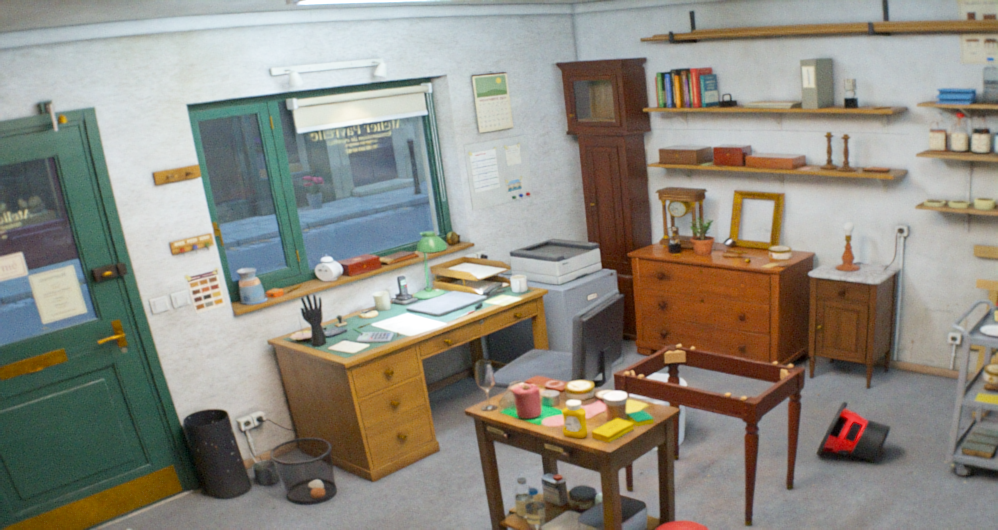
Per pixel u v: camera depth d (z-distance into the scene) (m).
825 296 4.325
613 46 5.054
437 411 4.537
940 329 4.314
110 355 3.415
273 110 3.936
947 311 4.257
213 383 3.797
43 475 3.250
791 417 3.275
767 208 4.771
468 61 4.605
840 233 4.526
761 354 4.556
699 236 4.786
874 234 4.396
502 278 4.584
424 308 4.185
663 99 4.737
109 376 3.436
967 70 3.768
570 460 2.708
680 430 3.906
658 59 4.886
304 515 3.516
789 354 4.607
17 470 3.164
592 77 4.899
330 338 3.887
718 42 4.595
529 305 4.372
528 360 4.118
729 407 3.033
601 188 5.186
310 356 3.707
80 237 3.247
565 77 5.026
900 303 4.424
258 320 3.925
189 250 3.598
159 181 3.439
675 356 3.550
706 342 4.773
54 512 3.291
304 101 3.975
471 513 3.457
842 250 4.552
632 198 5.100
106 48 3.175
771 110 4.290
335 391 3.712
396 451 3.865
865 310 4.199
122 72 3.246
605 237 5.299
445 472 3.839
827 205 4.521
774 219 4.700
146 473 3.602
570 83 5.017
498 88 4.782
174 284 3.586
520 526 3.043
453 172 4.741
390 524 3.407
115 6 2.604
